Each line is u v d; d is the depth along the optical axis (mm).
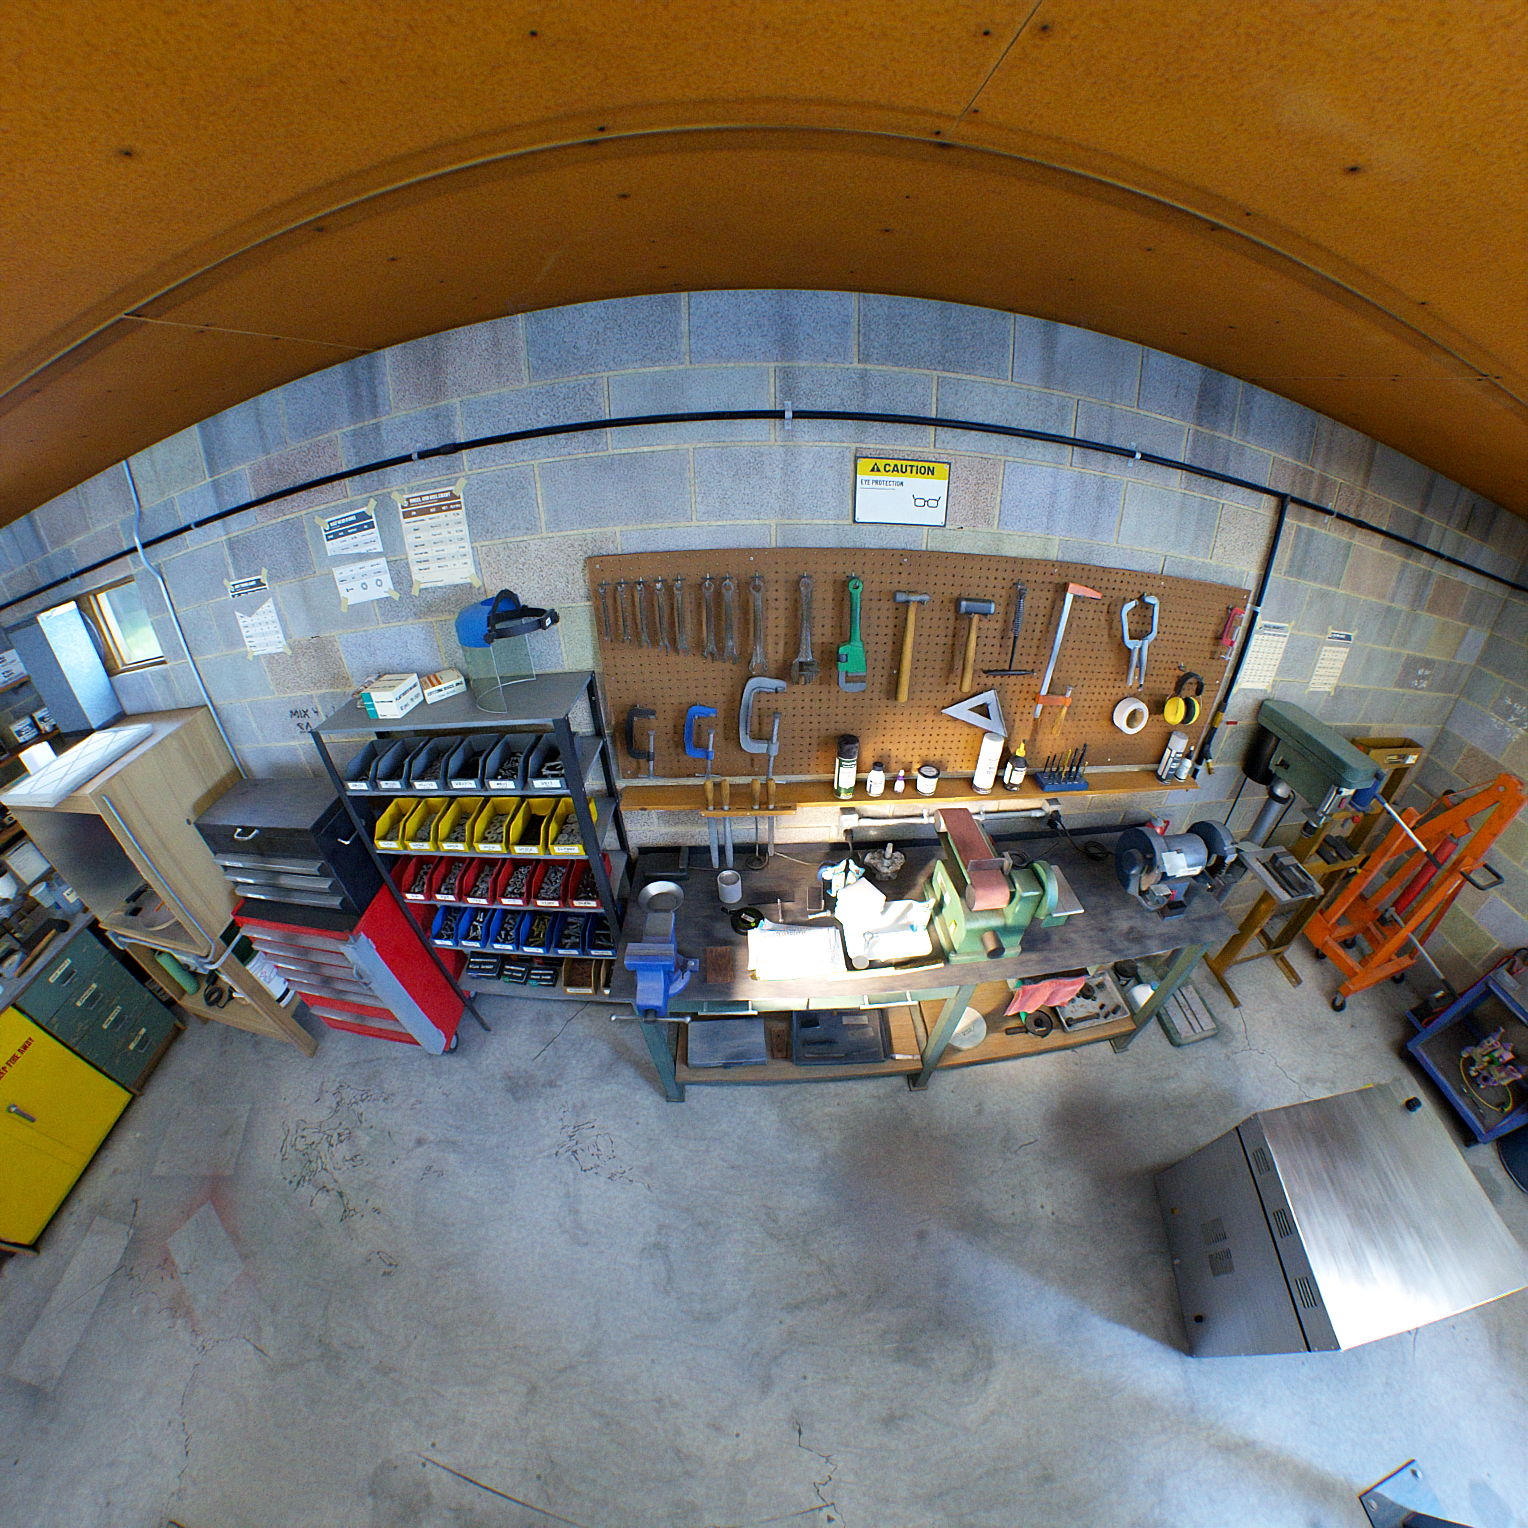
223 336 535
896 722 1594
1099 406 1092
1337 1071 1527
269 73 144
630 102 294
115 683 1365
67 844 1214
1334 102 142
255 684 1442
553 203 480
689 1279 1289
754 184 486
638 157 399
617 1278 1273
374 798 1734
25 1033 925
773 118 337
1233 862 1771
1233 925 1433
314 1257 1096
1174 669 1503
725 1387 978
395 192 355
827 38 218
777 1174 1631
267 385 890
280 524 1161
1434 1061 1281
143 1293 754
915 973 1426
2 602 1064
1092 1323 1018
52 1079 979
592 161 394
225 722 1516
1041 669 1501
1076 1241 1279
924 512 1275
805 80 273
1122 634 1396
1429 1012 1430
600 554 1316
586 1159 1649
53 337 291
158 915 1411
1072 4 148
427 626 1391
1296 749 1394
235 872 1370
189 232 264
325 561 1245
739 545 1320
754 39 220
